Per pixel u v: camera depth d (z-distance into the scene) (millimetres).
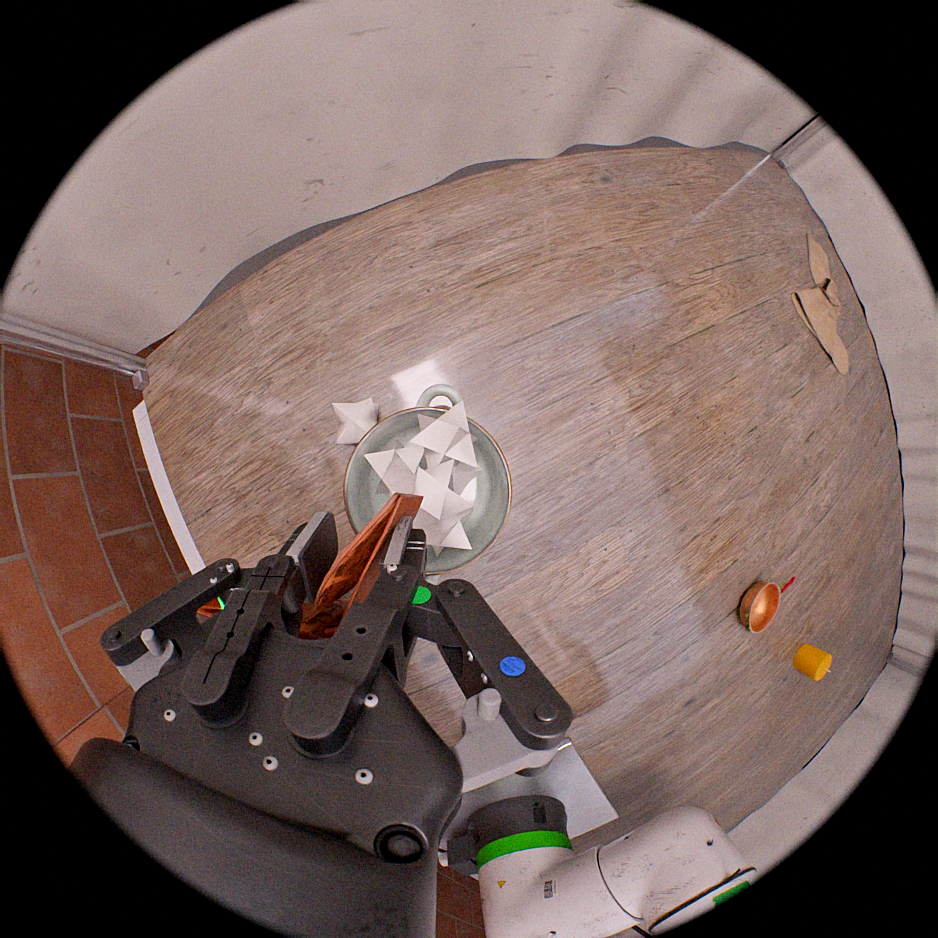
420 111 221
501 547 369
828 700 444
